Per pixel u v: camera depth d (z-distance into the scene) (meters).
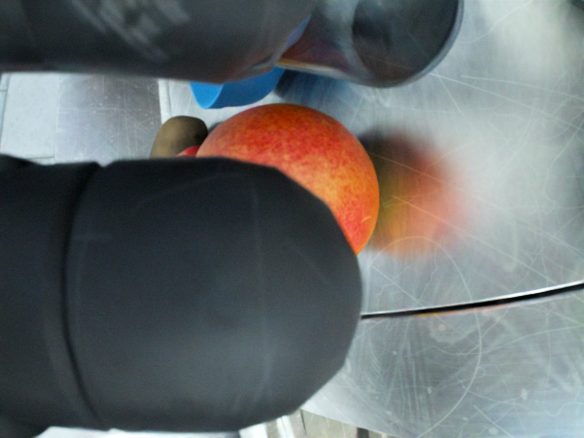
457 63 0.105
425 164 0.123
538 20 0.077
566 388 0.077
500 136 0.096
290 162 0.099
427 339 0.127
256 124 0.105
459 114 0.108
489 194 0.102
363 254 0.155
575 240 0.078
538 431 0.083
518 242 0.094
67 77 0.342
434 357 0.124
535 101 0.084
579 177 0.076
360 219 0.112
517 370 0.093
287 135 0.102
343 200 0.105
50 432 0.213
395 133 0.133
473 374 0.108
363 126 0.148
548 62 0.078
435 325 0.123
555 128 0.080
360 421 0.162
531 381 0.088
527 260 0.092
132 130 0.376
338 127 0.116
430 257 0.124
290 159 0.099
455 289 0.115
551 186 0.084
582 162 0.074
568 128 0.077
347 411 0.171
